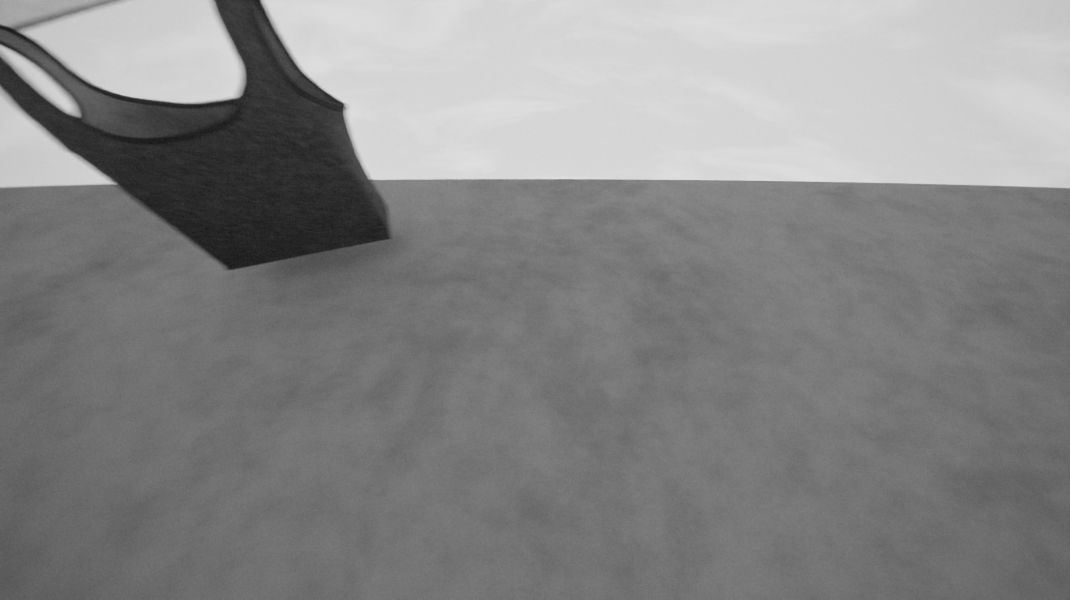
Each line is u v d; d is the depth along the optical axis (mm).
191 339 815
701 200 1118
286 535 558
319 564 532
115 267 985
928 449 619
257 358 778
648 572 520
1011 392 682
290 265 970
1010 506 554
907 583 496
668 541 545
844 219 1044
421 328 822
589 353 770
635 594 503
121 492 600
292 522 570
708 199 1121
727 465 615
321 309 866
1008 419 647
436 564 532
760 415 671
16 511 576
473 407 696
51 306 893
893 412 666
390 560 536
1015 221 1026
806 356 751
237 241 776
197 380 745
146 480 613
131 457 640
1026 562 503
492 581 517
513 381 731
